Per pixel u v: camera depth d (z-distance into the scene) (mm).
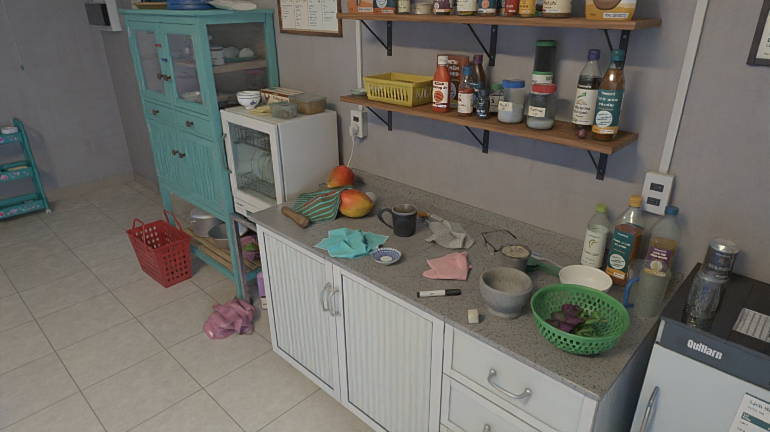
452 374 1490
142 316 2769
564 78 1562
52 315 2781
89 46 4228
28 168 3893
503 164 1819
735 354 1089
